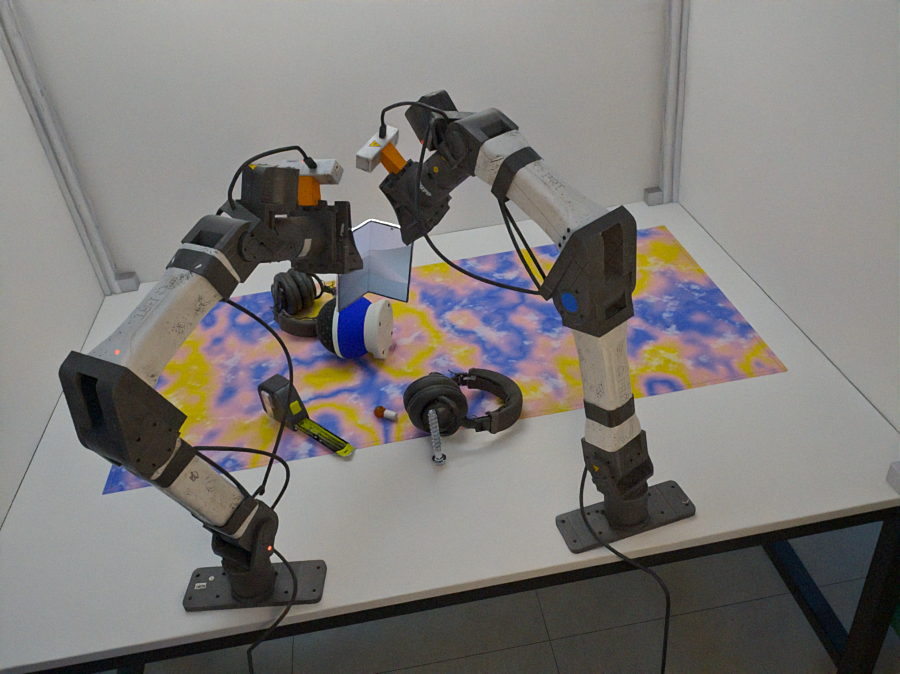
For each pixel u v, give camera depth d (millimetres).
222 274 884
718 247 1777
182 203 1842
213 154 1788
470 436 1332
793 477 1175
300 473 1301
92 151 1744
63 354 1614
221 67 1686
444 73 1764
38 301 1542
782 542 1667
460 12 1696
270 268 1929
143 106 1707
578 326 977
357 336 1486
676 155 1917
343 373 1524
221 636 1069
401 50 1722
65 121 1699
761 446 1237
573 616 1826
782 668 1662
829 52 1238
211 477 952
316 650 1824
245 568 1046
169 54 1656
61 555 1204
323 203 1054
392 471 1281
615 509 1100
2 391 1348
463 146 984
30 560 1202
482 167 985
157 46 1643
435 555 1126
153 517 1252
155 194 1820
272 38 1669
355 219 1930
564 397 1390
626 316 978
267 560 1076
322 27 1671
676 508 1137
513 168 954
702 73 1717
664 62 1818
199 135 1760
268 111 1753
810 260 1405
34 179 1616
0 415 1328
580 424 1327
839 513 1120
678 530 1116
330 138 1808
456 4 1686
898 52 1077
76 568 1178
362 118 1793
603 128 1893
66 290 1682
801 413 1290
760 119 1497
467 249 1900
